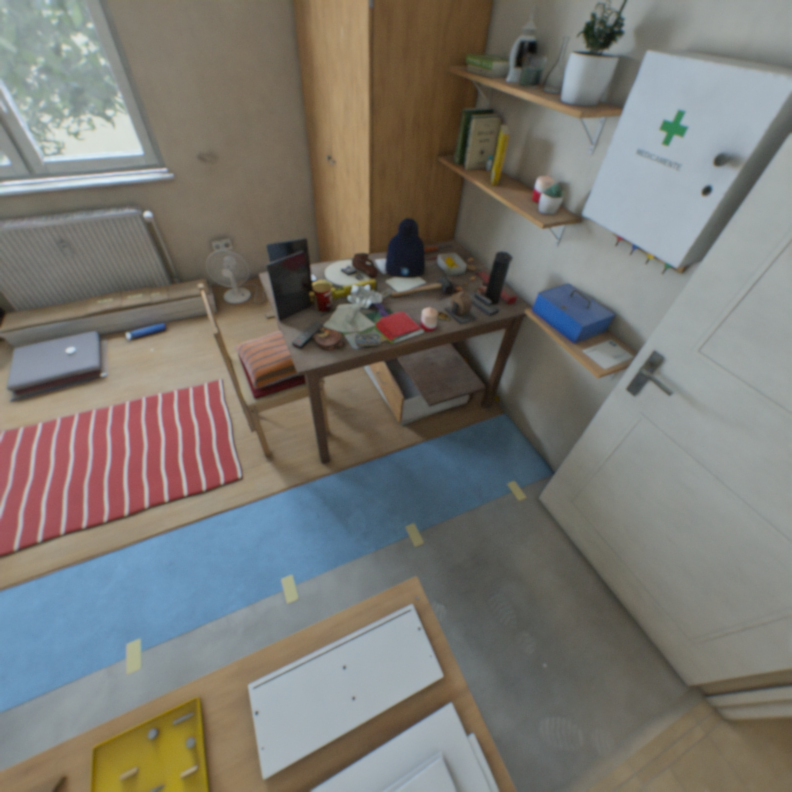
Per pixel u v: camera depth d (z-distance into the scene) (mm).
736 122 922
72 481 1978
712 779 1343
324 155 2503
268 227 3106
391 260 1999
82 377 2440
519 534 1908
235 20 2226
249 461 2110
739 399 1050
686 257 1116
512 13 1584
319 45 2060
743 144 921
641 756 1375
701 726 1439
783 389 956
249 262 3240
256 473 2062
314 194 3000
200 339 2773
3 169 2303
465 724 817
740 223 934
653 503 1399
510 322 1951
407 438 2262
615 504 1565
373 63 1627
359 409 2395
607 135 1366
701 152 1001
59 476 1994
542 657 1564
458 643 1584
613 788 1317
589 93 1247
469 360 2679
